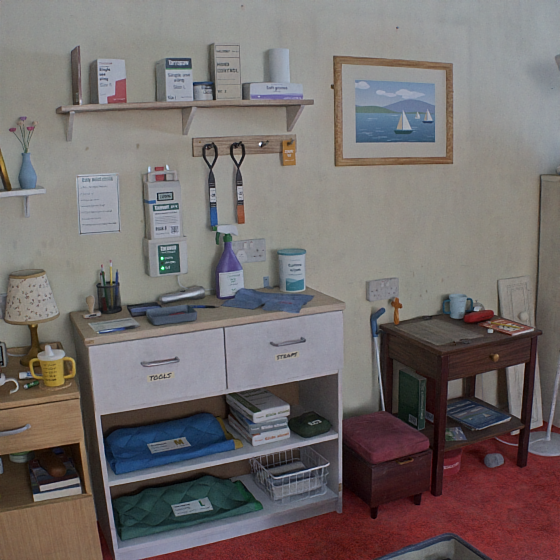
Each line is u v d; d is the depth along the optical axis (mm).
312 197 2692
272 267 2673
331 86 2639
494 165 3046
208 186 2508
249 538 2415
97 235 2370
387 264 2893
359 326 2889
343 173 2730
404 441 2507
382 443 2494
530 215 3191
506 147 3059
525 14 2983
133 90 2330
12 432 1857
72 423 1959
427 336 2690
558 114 3165
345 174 2734
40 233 2285
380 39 2693
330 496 2555
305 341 2313
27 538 1956
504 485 2704
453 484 2745
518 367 3185
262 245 2604
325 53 2605
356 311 2869
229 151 2499
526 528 2373
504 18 2936
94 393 2075
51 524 1982
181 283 2531
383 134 2767
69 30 2199
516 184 3121
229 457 2334
